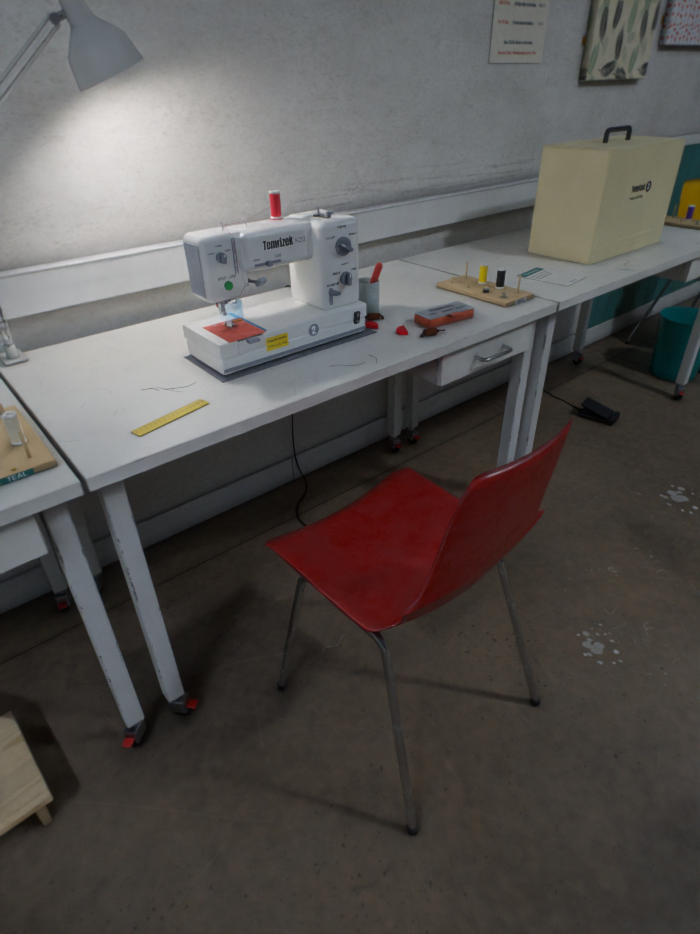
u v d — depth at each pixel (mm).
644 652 1527
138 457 986
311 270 1335
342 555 1188
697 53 2762
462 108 1998
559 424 2529
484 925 1044
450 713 1392
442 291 1714
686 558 1818
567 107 2337
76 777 1282
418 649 1550
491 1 1888
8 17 1164
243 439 1996
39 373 1283
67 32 1233
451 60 1886
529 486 904
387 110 1812
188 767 1296
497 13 1920
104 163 1380
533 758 1297
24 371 1293
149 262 1504
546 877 1104
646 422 2528
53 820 1208
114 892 1098
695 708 1390
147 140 1418
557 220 1943
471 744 1327
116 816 1212
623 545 1874
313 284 1349
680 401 2682
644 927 1037
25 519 916
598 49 2260
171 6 1333
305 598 1710
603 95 2449
